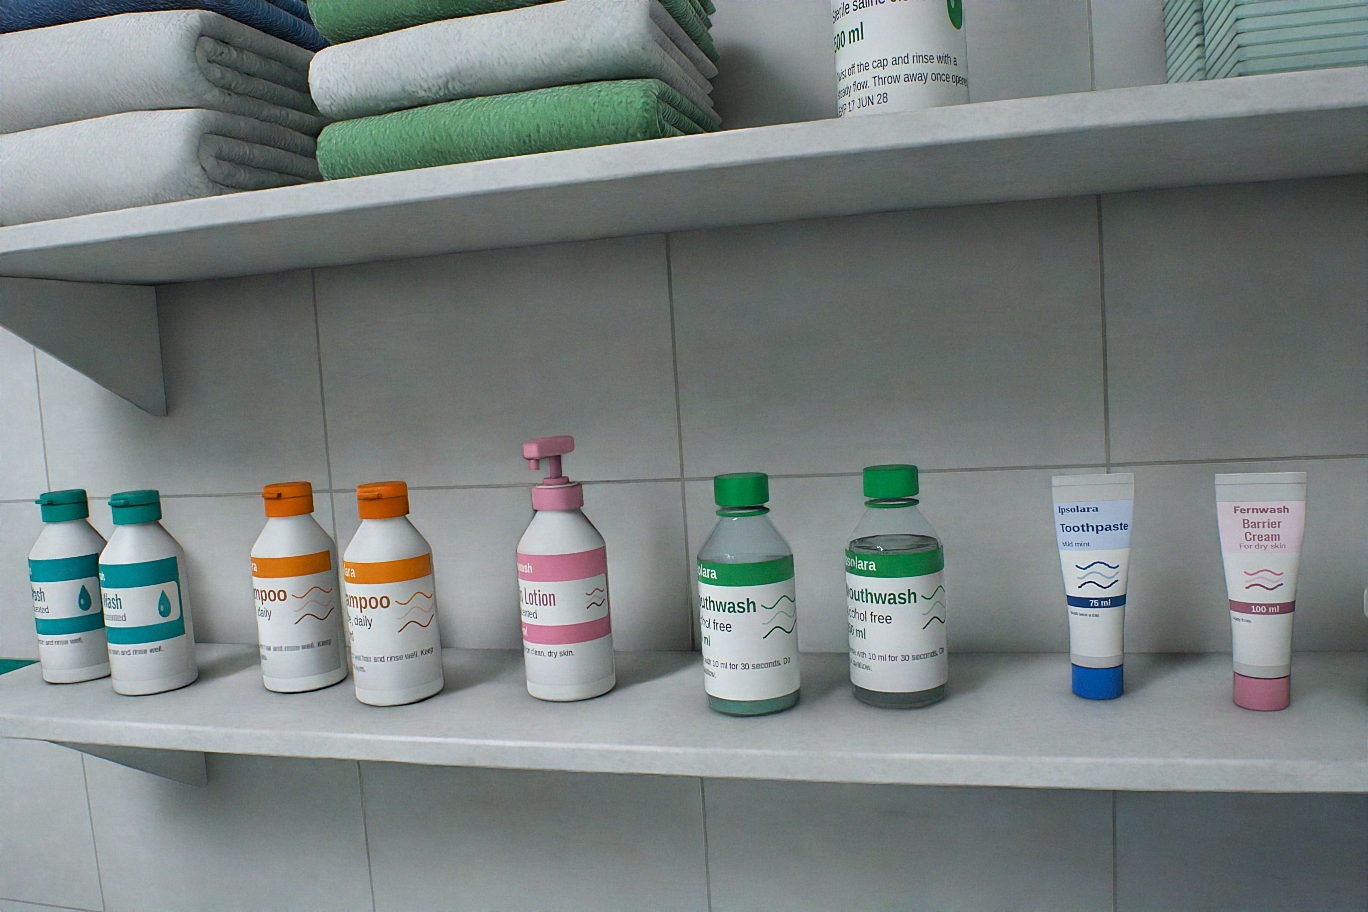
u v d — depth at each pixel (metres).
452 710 0.694
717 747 0.599
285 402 0.875
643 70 0.583
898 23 0.565
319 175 0.733
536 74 0.587
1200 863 0.726
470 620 0.850
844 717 0.634
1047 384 0.722
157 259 0.723
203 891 0.948
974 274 0.727
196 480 0.905
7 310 0.750
